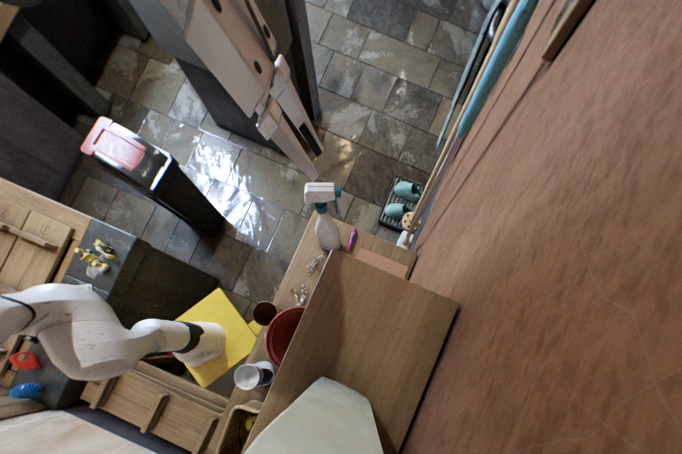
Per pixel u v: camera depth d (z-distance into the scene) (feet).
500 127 0.962
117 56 4.582
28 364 2.512
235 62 0.413
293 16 3.099
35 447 2.105
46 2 3.782
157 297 3.303
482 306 0.467
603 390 0.193
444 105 4.604
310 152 4.531
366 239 1.909
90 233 2.681
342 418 0.308
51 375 2.601
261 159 4.512
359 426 0.310
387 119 4.577
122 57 4.583
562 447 0.206
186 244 4.418
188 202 3.559
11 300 0.927
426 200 1.565
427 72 4.636
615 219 0.249
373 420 0.370
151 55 4.591
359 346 0.554
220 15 0.364
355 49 4.643
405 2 4.703
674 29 0.272
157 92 4.556
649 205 0.218
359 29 4.661
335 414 0.311
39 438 2.205
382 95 4.601
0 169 3.675
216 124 4.499
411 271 1.993
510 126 0.817
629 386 0.176
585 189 0.313
